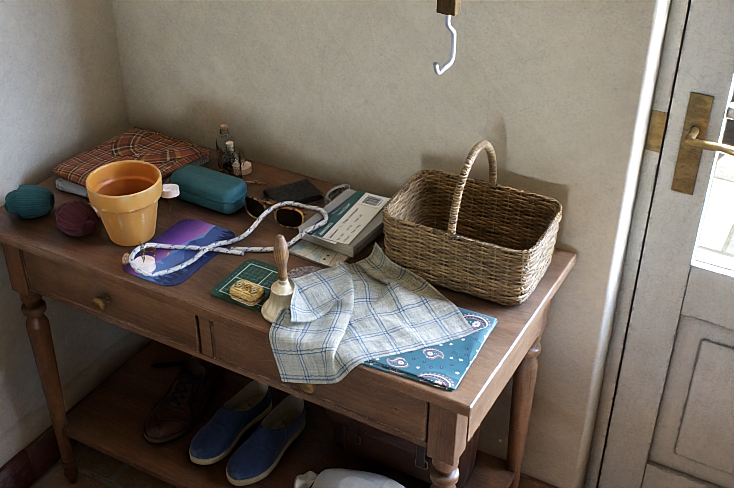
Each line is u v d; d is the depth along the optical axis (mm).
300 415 2270
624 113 1747
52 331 2351
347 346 1663
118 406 2380
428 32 1863
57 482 2428
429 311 1746
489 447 2324
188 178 2036
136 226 1894
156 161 2113
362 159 2092
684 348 2030
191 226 1984
